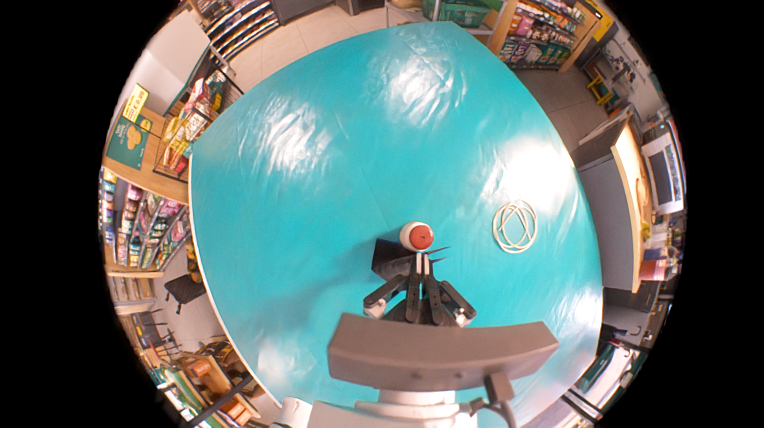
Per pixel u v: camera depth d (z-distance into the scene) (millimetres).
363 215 390
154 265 828
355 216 390
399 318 158
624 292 578
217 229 388
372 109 426
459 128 417
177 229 873
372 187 398
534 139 415
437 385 57
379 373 56
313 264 376
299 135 420
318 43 1390
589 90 1379
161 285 996
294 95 442
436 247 379
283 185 402
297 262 377
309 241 383
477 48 471
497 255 374
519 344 61
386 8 903
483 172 401
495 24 708
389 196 395
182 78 461
